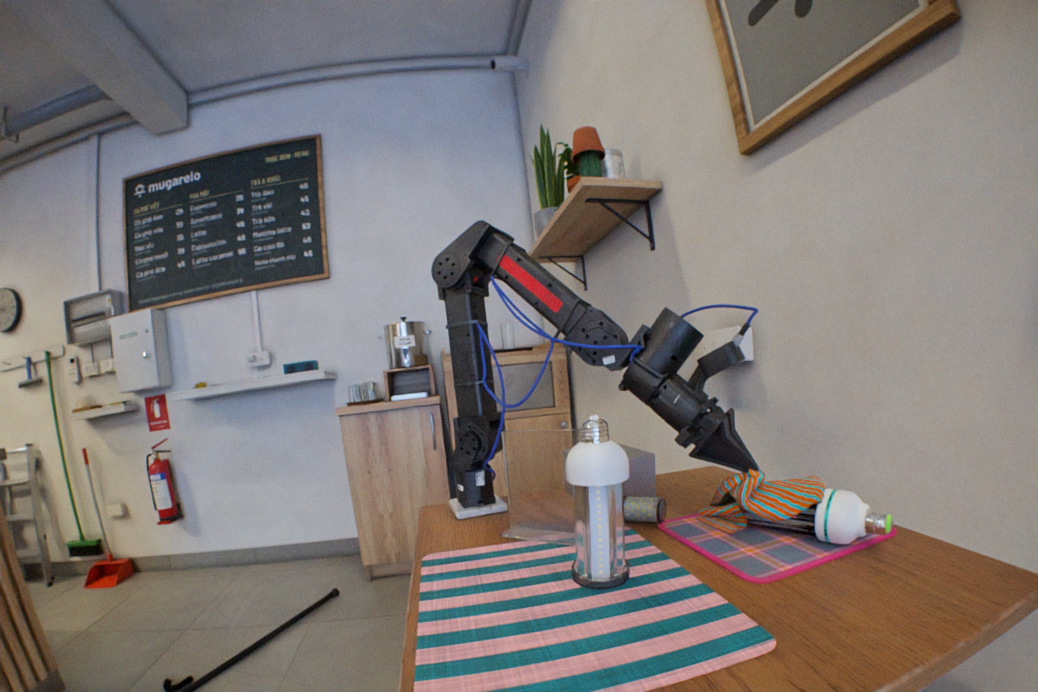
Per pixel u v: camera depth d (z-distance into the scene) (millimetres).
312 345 2141
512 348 1916
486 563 483
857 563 348
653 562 433
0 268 1778
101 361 1951
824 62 408
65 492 2060
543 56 1510
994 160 257
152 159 1839
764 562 387
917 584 287
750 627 292
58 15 869
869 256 450
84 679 1161
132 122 1765
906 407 435
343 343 2160
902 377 435
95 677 1181
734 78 577
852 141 422
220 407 2126
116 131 1768
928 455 408
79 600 1794
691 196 826
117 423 2053
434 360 2232
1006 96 221
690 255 881
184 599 1837
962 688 346
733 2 516
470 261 577
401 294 2157
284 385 2138
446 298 629
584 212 1085
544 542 527
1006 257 275
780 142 548
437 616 376
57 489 2049
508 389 1855
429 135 2030
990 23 203
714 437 476
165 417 2088
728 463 470
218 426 2140
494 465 1895
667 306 1022
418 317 2187
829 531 379
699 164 770
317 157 1956
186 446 2131
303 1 1371
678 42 706
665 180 909
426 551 540
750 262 696
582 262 1549
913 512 435
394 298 2156
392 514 1925
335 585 1954
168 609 1730
